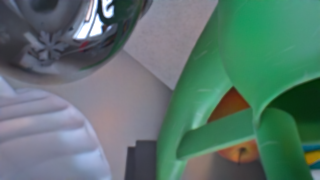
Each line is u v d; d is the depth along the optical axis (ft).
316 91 1.133
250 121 1.081
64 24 0.870
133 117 1.750
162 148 1.286
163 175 1.274
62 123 0.512
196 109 1.264
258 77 0.962
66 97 1.534
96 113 1.616
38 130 0.472
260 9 0.942
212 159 2.066
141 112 1.790
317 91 1.132
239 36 0.990
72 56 0.908
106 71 1.700
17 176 0.402
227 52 1.041
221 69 1.208
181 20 1.545
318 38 0.870
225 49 1.048
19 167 0.412
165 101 1.915
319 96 1.116
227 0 1.046
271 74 0.930
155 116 1.846
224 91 1.259
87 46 0.909
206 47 1.226
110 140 1.636
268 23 0.929
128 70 1.791
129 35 0.991
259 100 0.952
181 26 1.567
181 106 1.273
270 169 0.943
